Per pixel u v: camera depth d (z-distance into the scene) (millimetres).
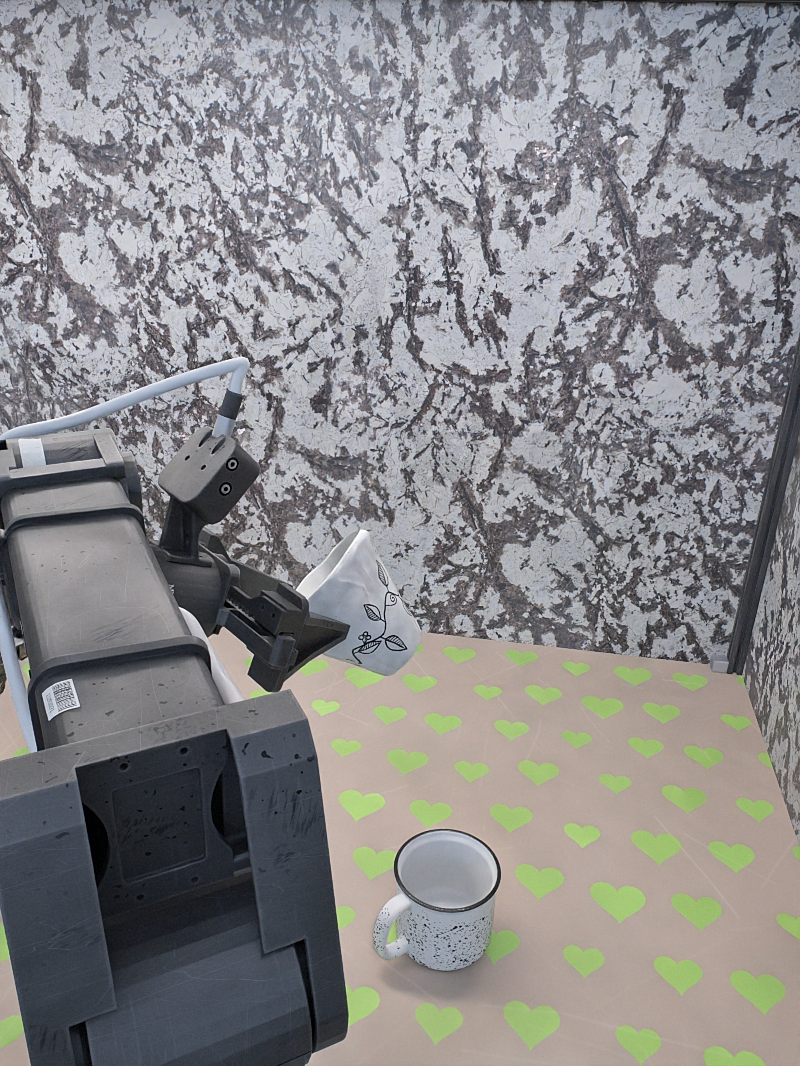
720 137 922
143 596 308
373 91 958
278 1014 247
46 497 374
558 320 1027
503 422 1090
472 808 922
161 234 1062
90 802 233
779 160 922
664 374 1033
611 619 1179
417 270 1030
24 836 214
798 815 898
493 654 1190
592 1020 708
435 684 1123
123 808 240
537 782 961
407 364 1079
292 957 252
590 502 1115
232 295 1079
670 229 967
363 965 747
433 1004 716
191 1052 237
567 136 945
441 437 1111
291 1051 251
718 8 875
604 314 1016
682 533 1112
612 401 1057
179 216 1049
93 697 258
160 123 1008
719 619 1153
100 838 271
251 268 1061
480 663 1169
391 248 1024
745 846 885
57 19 980
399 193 998
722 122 916
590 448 1085
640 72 909
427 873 799
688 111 917
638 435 1069
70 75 1003
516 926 788
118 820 241
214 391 1136
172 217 1051
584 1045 688
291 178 1010
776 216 944
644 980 742
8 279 1118
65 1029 223
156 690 262
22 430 478
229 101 986
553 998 724
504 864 854
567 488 1112
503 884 831
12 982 723
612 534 1128
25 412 1194
